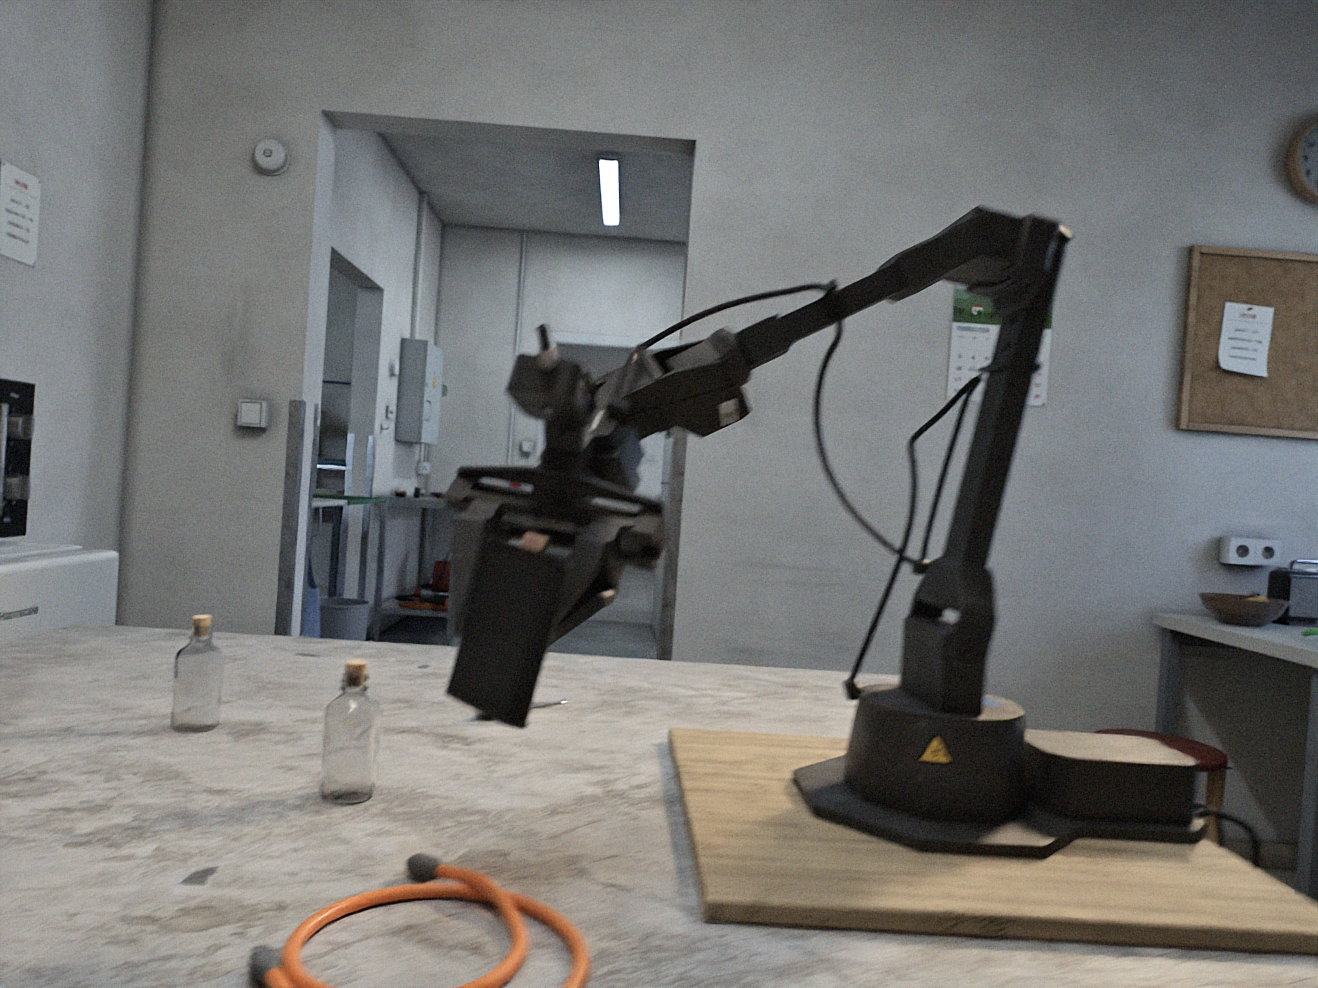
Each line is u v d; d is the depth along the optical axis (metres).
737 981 0.484
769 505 2.862
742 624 2.865
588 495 0.636
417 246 6.261
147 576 2.816
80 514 2.600
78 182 2.485
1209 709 2.907
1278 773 2.915
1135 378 2.887
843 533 2.869
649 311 7.085
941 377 2.871
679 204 6.146
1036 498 2.884
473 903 0.551
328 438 6.391
